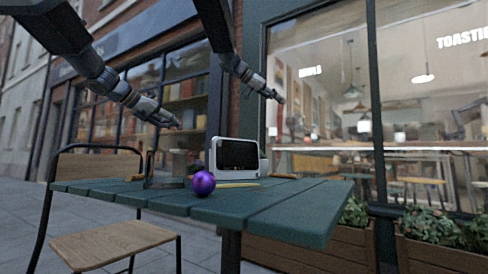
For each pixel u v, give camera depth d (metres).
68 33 0.459
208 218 0.249
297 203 0.307
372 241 1.158
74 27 0.472
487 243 1.024
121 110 4.010
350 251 1.212
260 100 2.157
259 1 2.333
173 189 0.405
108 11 4.755
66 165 0.910
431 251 1.036
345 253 1.224
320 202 0.320
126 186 0.431
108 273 1.402
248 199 0.326
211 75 2.527
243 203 0.296
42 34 0.448
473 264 0.966
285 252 1.415
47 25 0.432
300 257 1.357
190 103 3.368
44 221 0.824
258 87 0.778
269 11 2.235
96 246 0.757
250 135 2.139
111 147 1.056
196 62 3.762
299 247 1.370
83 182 0.483
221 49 0.650
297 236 0.197
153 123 0.690
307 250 1.340
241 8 2.472
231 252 0.535
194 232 2.160
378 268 1.354
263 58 2.213
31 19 0.424
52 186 0.465
